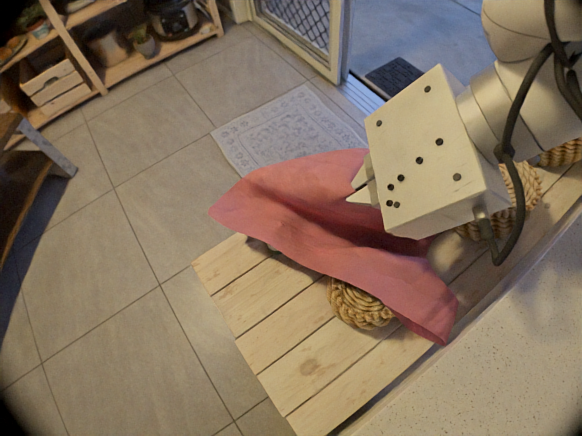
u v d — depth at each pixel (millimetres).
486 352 271
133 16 1971
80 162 1557
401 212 252
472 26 1933
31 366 1088
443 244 463
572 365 257
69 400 1031
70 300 1213
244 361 1084
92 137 1637
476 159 209
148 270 1260
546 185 500
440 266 448
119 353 1110
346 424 394
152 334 1140
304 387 385
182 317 1166
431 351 434
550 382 253
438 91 244
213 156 1516
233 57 1870
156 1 1668
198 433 979
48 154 1332
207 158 1512
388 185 265
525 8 136
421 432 245
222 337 1126
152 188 1449
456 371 266
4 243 1172
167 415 1008
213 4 1786
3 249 1159
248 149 1516
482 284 432
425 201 236
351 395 378
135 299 1206
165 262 1273
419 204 240
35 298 1222
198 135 1585
